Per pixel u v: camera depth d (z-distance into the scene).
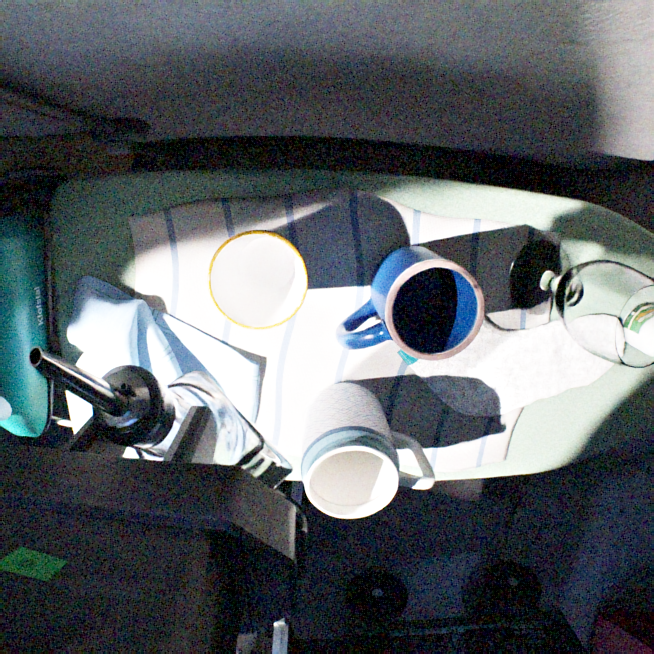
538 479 1.566
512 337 0.454
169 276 0.437
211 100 0.610
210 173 0.413
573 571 1.738
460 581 1.717
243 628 0.114
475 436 0.495
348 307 0.450
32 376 0.439
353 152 1.232
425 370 0.462
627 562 1.733
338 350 0.463
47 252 0.436
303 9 0.272
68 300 0.442
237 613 0.110
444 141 0.995
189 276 0.438
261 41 0.344
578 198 1.128
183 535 0.096
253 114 0.756
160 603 0.077
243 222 0.425
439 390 0.467
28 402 0.442
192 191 0.415
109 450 0.161
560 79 0.370
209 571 0.090
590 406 0.492
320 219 0.426
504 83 0.417
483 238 0.432
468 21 0.271
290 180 0.415
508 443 0.500
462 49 0.331
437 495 1.564
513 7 0.244
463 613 1.788
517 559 1.694
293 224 0.426
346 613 1.757
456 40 0.312
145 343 0.436
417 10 0.262
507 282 0.446
